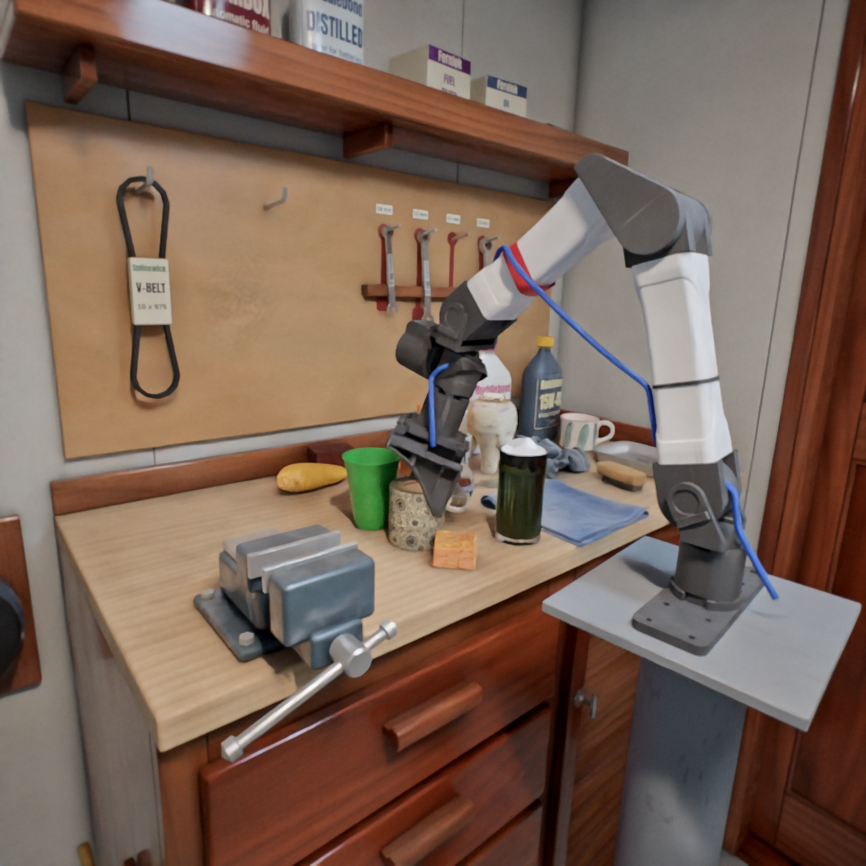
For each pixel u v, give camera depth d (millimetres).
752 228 1148
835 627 552
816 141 1050
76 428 837
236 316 959
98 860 956
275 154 951
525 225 1359
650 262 547
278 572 495
